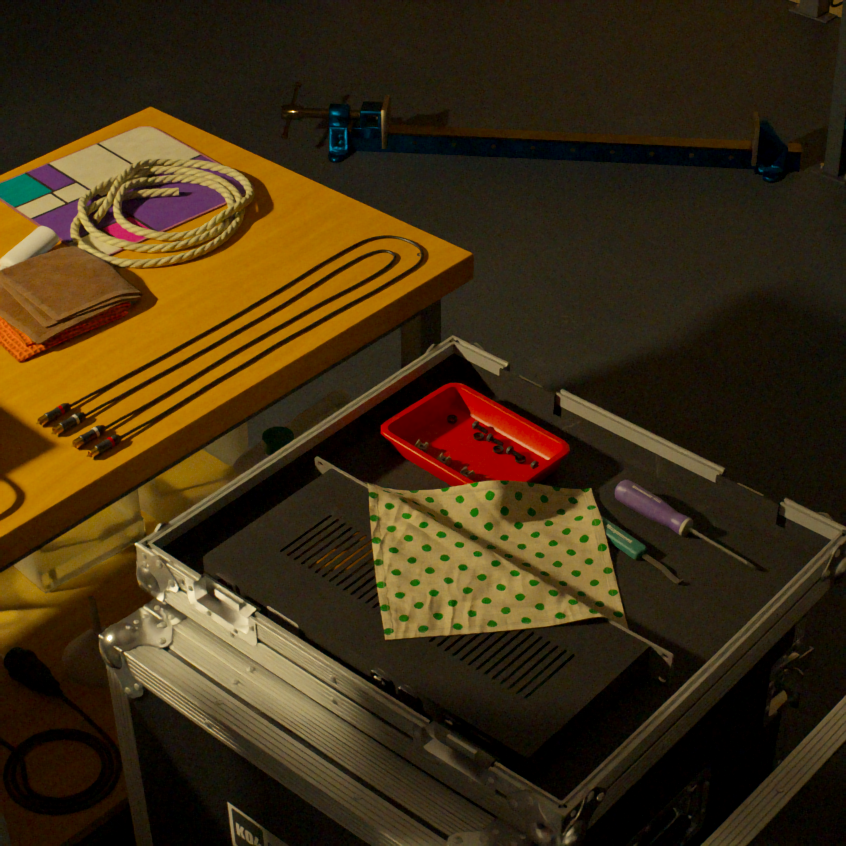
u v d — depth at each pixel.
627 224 3.963
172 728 1.861
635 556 1.974
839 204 4.056
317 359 2.220
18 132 4.275
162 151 2.617
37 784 2.296
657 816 1.870
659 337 3.597
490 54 4.670
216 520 1.979
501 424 2.154
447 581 1.877
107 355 2.187
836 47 4.756
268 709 1.795
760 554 1.991
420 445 2.120
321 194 2.525
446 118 4.365
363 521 1.954
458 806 1.692
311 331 2.240
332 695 1.774
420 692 1.745
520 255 3.847
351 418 2.112
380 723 1.740
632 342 3.581
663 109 4.428
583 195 4.066
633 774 1.707
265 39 4.725
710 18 4.890
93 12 4.860
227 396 2.123
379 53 4.663
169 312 2.269
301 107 4.169
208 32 4.758
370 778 1.721
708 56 4.688
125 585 2.631
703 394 3.438
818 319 3.661
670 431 3.339
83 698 2.433
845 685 2.788
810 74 4.614
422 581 1.876
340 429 2.105
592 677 1.768
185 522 1.934
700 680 1.758
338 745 1.756
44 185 2.528
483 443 2.138
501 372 2.186
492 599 1.856
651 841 1.927
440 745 1.709
